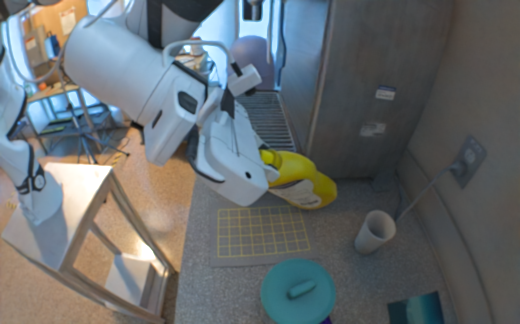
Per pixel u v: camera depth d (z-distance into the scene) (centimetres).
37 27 130.8
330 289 23.6
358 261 42.6
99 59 16.1
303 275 25.3
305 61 46.4
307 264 26.4
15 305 69.3
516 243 17.0
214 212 52.7
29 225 41.7
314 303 22.3
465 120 34.0
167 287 114.7
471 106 31.4
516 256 16.1
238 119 30.6
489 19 18.5
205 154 20.5
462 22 27.0
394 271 39.5
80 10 137.3
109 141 227.3
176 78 20.0
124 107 20.5
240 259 43.6
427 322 28.2
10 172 32.5
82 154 208.6
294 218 51.7
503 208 22.4
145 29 20.0
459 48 31.0
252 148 26.5
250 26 183.5
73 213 48.0
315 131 47.0
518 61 14.8
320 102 42.2
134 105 19.9
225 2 165.8
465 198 34.4
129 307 66.0
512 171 20.6
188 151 19.4
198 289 38.2
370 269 40.8
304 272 25.6
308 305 22.2
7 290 74.4
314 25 37.5
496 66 21.3
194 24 21.6
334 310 34.7
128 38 17.6
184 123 17.5
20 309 69.4
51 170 60.5
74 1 128.1
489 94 25.3
